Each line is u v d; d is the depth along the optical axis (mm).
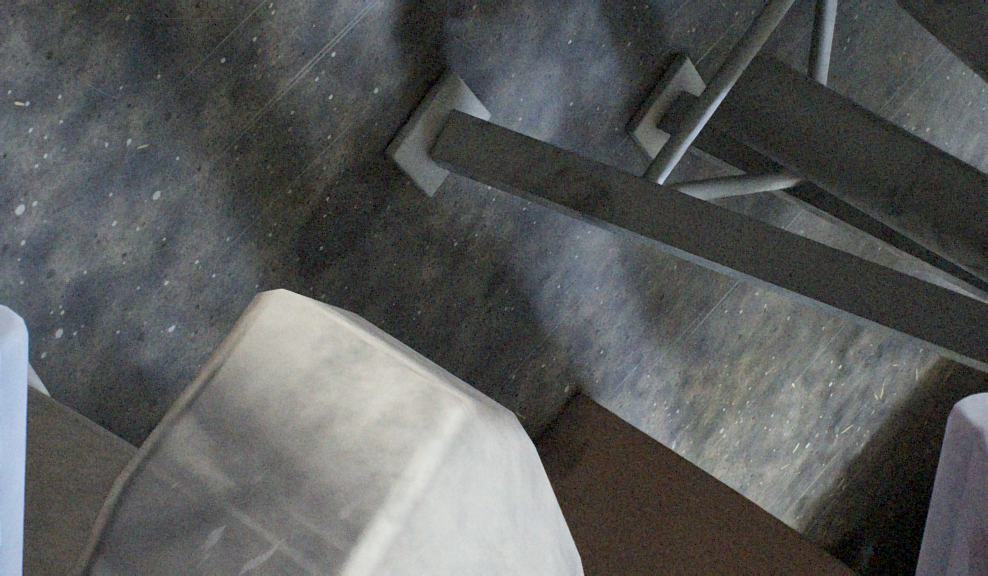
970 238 1799
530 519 395
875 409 2932
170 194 1684
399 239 1935
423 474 359
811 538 2983
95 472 506
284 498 355
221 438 364
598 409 2293
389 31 1786
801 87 1883
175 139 1658
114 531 353
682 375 2468
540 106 1999
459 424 366
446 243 1993
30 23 1496
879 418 2957
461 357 2105
